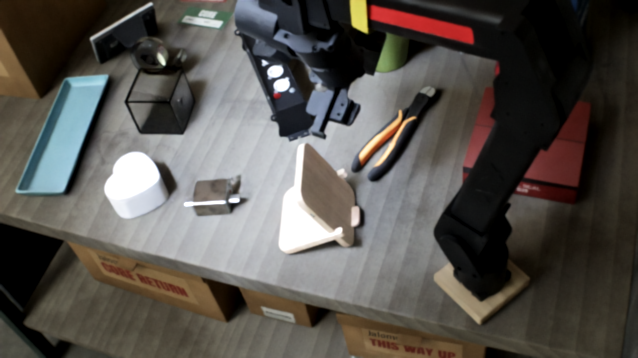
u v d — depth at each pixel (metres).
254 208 1.066
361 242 1.001
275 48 0.781
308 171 0.951
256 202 1.073
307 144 0.972
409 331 1.441
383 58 1.167
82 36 1.391
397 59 1.177
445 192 1.032
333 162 1.098
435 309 0.920
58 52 1.327
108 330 1.762
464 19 0.587
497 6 0.575
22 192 1.131
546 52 0.607
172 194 1.107
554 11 0.607
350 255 0.991
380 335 1.505
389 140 1.108
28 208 1.136
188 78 1.268
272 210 1.059
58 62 1.332
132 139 1.195
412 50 1.226
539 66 0.562
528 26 0.551
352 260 0.986
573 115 1.032
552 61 0.599
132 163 1.092
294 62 1.251
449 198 1.025
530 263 0.939
